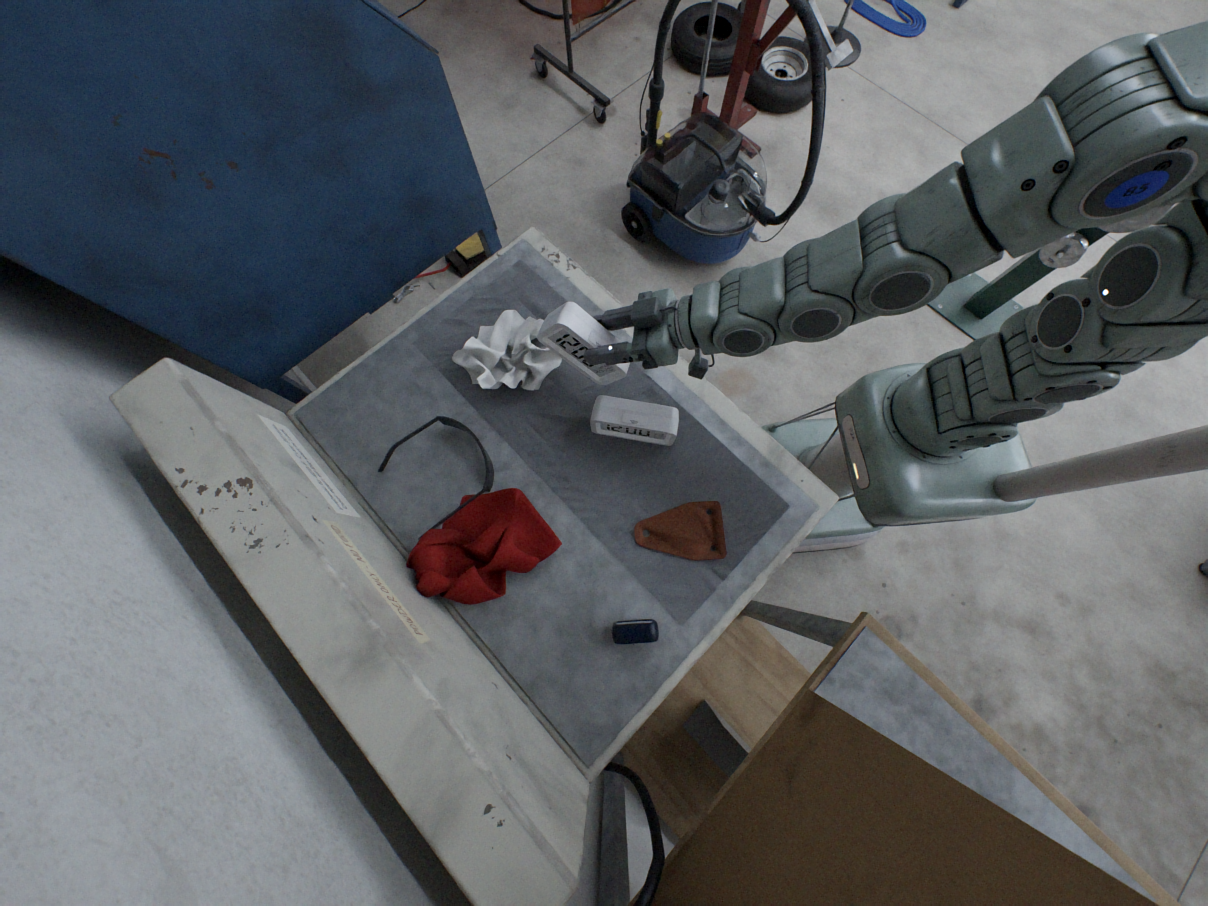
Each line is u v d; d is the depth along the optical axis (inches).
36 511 16.99
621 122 84.24
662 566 26.44
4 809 10.63
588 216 77.96
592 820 34.36
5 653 12.92
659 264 75.29
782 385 69.21
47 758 11.93
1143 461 22.90
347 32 22.85
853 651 25.85
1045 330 21.48
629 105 85.49
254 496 19.51
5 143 17.64
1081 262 76.36
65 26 16.75
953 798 14.01
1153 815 53.71
